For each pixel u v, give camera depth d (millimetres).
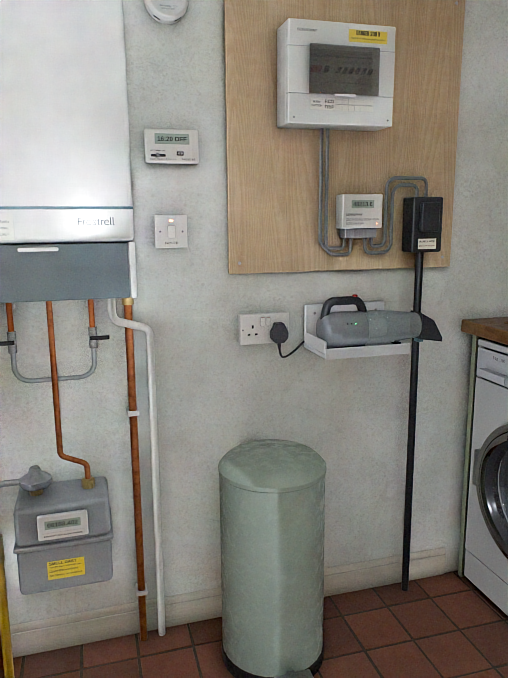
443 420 1998
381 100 1612
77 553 1534
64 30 1203
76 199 1267
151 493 1759
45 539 1492
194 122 1599
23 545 1494
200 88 1587
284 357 1769
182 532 1810
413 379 1874
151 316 1663
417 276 1812
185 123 1593
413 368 1867
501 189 1896
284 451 1618
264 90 1616
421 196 1803
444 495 2056
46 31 1195
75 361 1628
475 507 1984
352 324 1674
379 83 1601
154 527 1747
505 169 1886
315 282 1779
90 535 1538
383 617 1885
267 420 1819
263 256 1701
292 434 1852
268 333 1731
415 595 1993
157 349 1685
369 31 1568
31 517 1484
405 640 1784
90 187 1271
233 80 1589
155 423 1682
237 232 1667
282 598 1554
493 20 1782
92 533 1536
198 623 1864
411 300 1880
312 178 1699
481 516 1956
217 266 1688
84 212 1276
